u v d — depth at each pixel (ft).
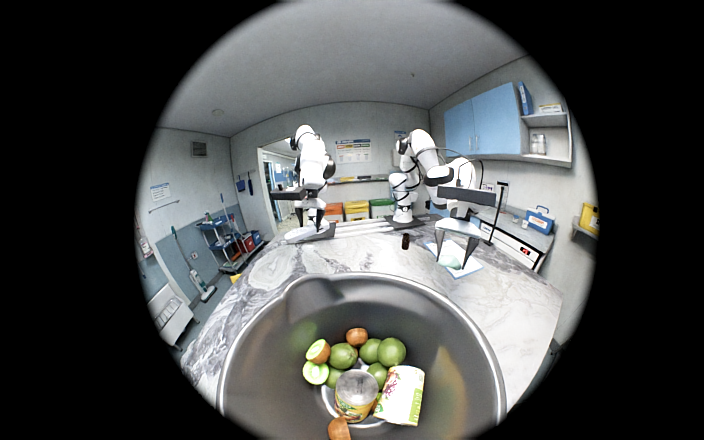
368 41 1.402
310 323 0.625
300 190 0.910
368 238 2.756
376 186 7.260
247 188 5.930
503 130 1.615
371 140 6.195
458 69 1.806
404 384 0.339
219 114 2.006
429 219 3.594
